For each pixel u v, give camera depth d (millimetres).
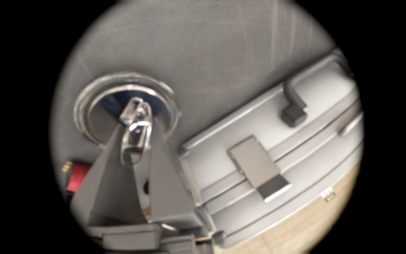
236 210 147
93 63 94
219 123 206
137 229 60
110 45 92
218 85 164
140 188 272
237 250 3924
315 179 132
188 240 62
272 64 174
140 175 236
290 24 138
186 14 98
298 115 153
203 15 103
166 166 82
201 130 215
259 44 144
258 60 161
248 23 122
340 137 140
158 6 87
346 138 137
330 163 133
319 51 192
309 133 154
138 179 243
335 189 3752
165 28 100
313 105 170
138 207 117
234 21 116
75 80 96
